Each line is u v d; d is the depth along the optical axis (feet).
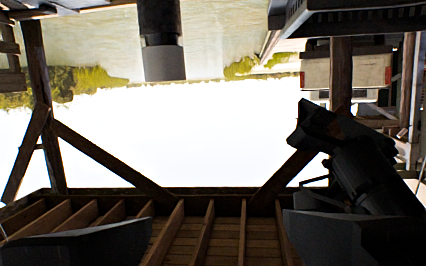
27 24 10.536
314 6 1.234
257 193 10.429
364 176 0.925
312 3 1.232
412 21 2.018
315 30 2.104
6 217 10.930
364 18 2.044
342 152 1.026
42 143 11.459
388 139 1.160
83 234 0.329
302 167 9.983
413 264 0.261
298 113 1.193
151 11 4.594
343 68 9.313
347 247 0.326
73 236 0.315
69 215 11.603
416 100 8.443
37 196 11.946
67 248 0.297
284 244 7.627
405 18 2.017
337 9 1.239
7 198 12.085
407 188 0.865
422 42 8.081
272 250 8.639
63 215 11.226
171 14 4.692
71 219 9.857
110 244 0.388
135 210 11.408
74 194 12.651
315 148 1.061
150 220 0.546
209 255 8.601
